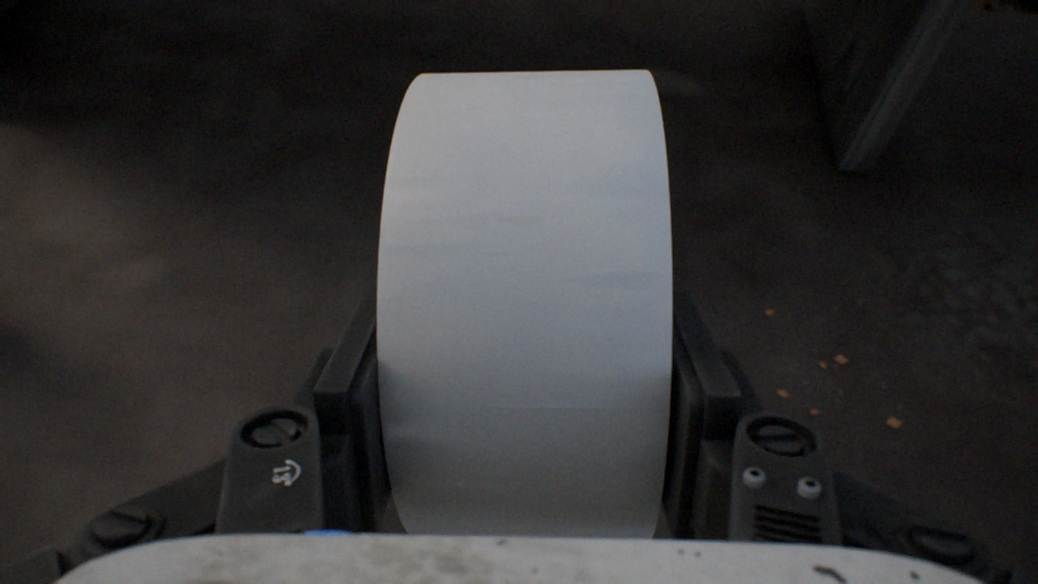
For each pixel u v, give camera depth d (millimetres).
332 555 68
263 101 532
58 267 435
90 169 486
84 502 347
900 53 415
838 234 458
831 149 506
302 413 103
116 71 552
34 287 425
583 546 69
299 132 511
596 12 608
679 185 483
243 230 454
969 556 84
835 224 463
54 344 401
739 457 93
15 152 496
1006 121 527
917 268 441
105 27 587
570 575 65
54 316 413
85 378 388
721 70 561
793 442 97
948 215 469
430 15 602
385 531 340
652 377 112
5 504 346
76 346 401
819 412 380
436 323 114
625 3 616
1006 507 350
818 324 415
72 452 362
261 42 577
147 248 444
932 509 349
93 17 595
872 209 471
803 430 100
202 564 67
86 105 527
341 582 64
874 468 362
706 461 103
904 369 397
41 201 468
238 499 86
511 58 567
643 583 64
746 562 67
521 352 113
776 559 68
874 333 412
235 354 399
